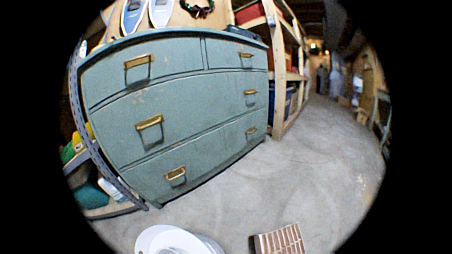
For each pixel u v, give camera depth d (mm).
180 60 302
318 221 189
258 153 810
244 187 549
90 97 110
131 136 262
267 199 443
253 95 619
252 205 430
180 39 267
